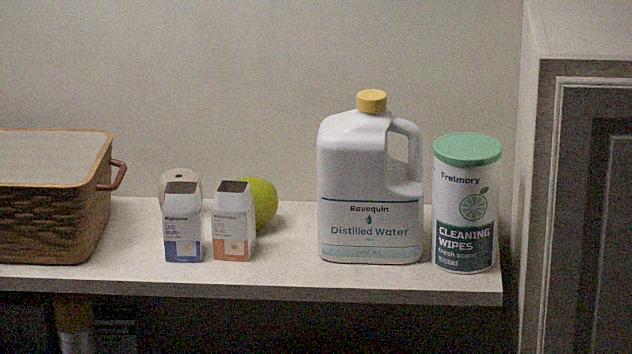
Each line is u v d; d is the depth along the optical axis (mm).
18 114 2323
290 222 2274
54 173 2290
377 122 2061
